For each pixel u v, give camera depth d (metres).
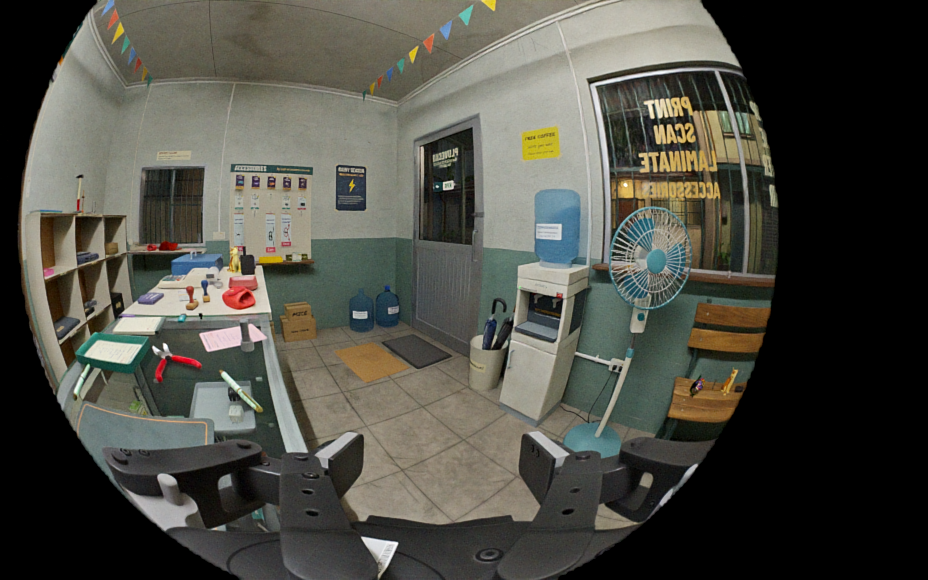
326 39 1.736
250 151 2.275
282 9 1.272
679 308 0.735
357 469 0.079
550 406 1.166
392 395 1.599
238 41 1.513
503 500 0.647
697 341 0.559
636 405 0.823
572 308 1.124
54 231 0.567
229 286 0.866
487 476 0.823
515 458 0.909
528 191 1.636
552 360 1.091
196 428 0.198
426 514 0.631
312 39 1.710
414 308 2.843
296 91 2.456
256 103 2.250
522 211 1.686
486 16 1.399
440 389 1.663
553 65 1.328
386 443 1.120
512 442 1.037
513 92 1.658
